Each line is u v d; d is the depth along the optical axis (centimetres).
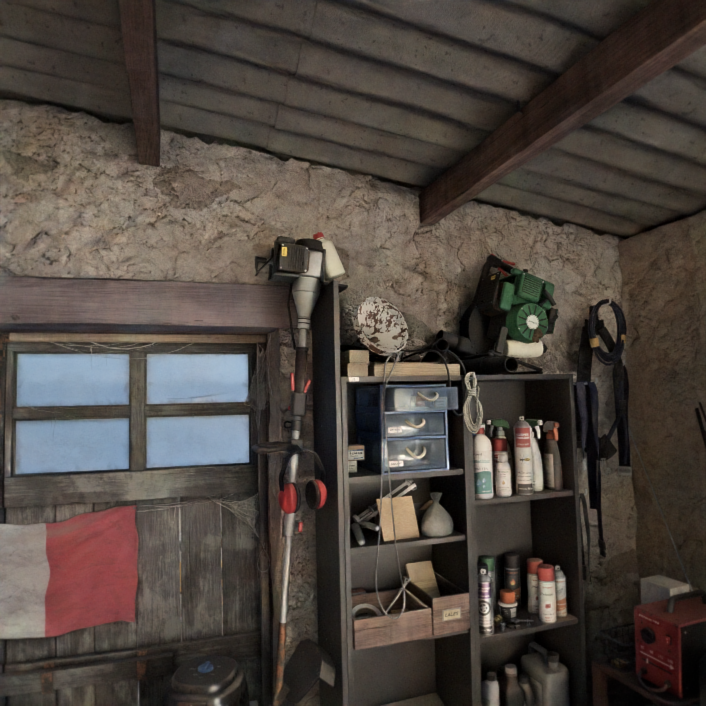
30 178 191.4
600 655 246.5
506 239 250.4
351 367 185.3
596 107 141.1
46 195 192.7
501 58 154.5
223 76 170.9
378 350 188.0
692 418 230.6
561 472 210.8
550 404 222.4
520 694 202.9
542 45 143.4
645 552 252.9
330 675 175.3
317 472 204.6
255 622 232.5
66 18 153.0
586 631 246.0
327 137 201.3
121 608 216.0
